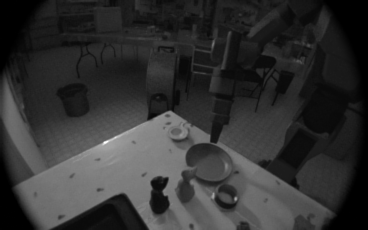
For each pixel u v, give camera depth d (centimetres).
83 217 29.5
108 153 50.1
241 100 250.9
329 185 130.7
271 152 162.1
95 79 263.8
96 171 44.3
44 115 174.0
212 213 38.2
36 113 175.3
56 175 41.3
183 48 208.3
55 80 250.1
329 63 43.6
